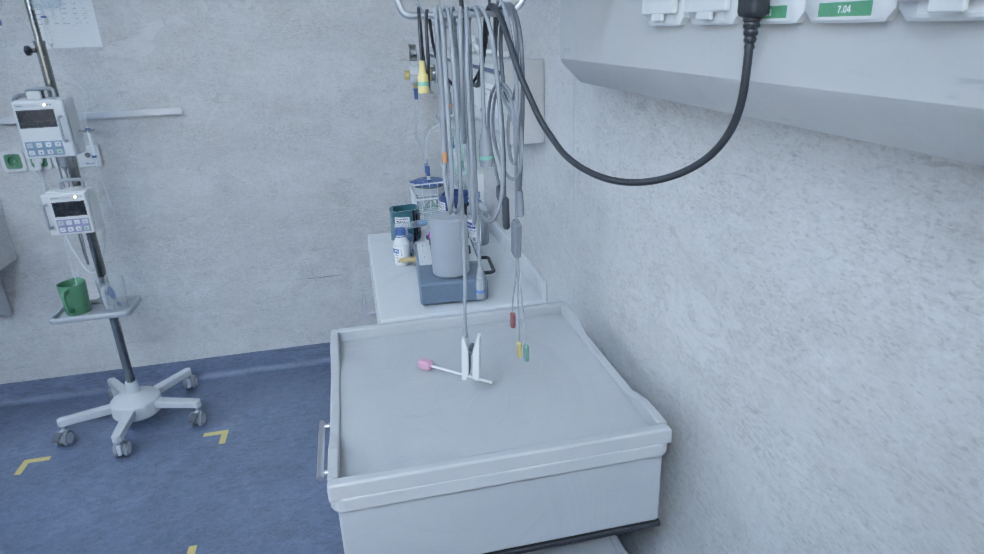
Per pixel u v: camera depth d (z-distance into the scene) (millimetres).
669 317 973
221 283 2918
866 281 582
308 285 3010
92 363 2913
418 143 2898
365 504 771
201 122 2673
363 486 762
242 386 2963
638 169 1021
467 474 789
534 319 1206
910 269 533
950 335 503
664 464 1049
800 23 484
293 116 2743
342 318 3103
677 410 981
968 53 357
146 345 2939
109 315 2344
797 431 703
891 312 558
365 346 1126
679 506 1012
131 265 2805
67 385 2919
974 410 490
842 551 653
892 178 541
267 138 2750
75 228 2274
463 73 745
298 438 2568
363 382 1011
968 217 477
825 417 656
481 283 894
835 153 601
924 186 511
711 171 813
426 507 802
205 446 2540
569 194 1365
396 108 2825
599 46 863
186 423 2695
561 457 812
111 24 2485
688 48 643
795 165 658
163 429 2660
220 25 2567
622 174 1084
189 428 2660
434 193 2704
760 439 774
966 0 340
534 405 934
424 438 868
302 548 2020
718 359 848
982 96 352
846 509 641
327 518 2140
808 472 692
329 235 2952
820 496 677
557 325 1178
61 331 2836
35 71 2483
